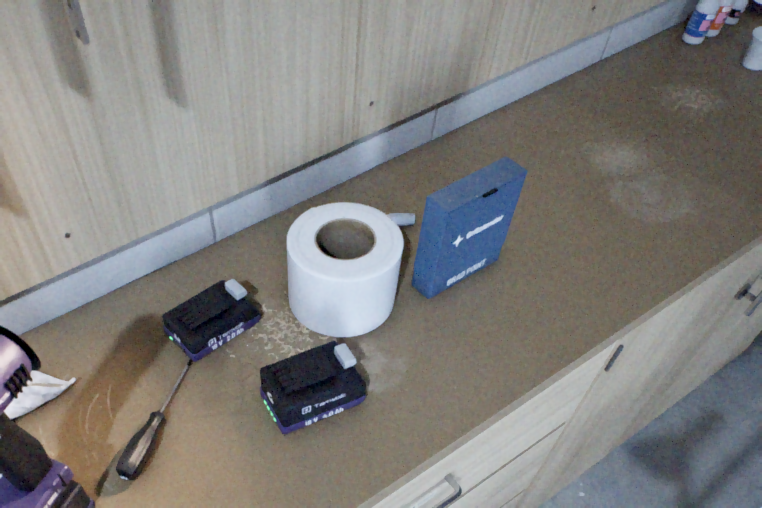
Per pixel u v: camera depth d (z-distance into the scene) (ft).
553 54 3.853
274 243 3.273
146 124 2.549
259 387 2.781
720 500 5.737
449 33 3.163
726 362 6.060
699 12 4.122
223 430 2.663
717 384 6.428
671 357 4.312
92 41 2.217
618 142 3.696
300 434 2.648
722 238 3.251
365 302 2.757
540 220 3.342
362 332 2.916
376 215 2.846
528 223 3.330
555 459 4.386
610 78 4.058
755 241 3.267
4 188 2.391
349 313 2.793
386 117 3.308
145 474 2.556
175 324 2.824
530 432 3.446
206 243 3.257
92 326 2.984
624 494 5.781
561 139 3.718
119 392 2.776
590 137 3.725
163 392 2.773
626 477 5.874
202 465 2.574
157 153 2.668
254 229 3.332
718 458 5.969
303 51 2.742
